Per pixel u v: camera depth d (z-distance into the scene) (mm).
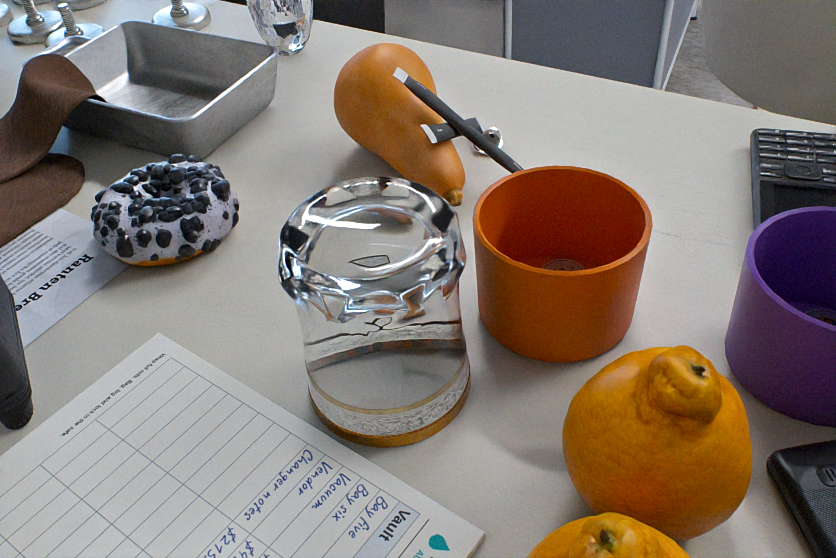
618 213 386
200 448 347
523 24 2019
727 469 269
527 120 536
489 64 599
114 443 353
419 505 319
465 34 2058
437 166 452
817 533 289
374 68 470
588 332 359
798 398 331
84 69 581
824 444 317
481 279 372
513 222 405
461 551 303
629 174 483
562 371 371
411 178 464
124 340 406
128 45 611
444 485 330
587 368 371
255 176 509
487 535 312
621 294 351
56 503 331
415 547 306
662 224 446
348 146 527
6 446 360
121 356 398
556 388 364
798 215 353
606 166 491
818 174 445
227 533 316
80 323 418
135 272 446
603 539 222
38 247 467
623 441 272
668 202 460
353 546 308
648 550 221
